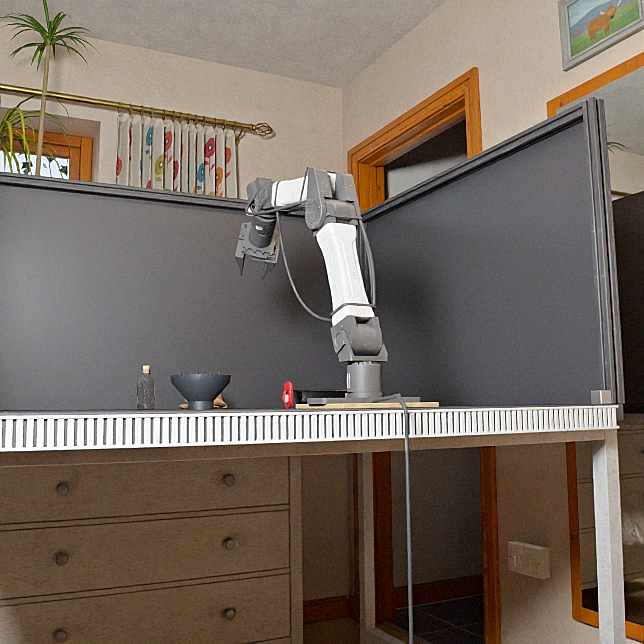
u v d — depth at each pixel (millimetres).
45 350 1896
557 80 2061
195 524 2209
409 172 3436
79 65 2771
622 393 1393
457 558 3307
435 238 2001
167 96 2923
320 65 3082
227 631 2214
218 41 2860
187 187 2814
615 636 1327
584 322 1491
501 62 2291
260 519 2307
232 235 2173
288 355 2210
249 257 2190
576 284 1515
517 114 2214
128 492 2129
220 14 2658
